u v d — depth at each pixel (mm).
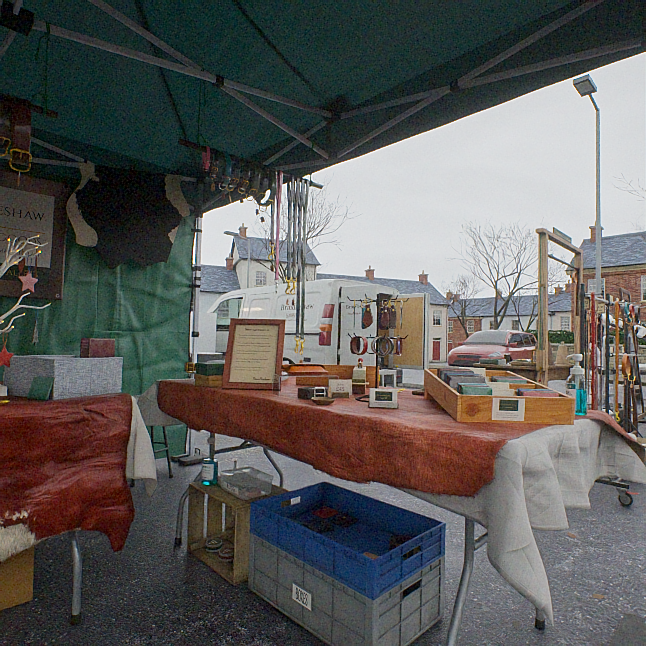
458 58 1938
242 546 1702
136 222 3053
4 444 1220
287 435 1379
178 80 2586
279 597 1525
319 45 2034
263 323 1888
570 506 1078
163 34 2330
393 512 1660
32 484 1270
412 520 1600
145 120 2846
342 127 2441
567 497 1083
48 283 2698
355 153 2361
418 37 1890
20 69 2302
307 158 2628
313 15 1912
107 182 2924
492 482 920
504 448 911
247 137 2856
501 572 842
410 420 1159
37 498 1284
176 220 3257
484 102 1835
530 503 931
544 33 1635
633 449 1387
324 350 5925
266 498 1705
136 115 2789
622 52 1493
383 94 2232
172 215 3236
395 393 1383
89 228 2832
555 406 1158
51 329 2747
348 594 1303
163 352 3265
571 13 1570
